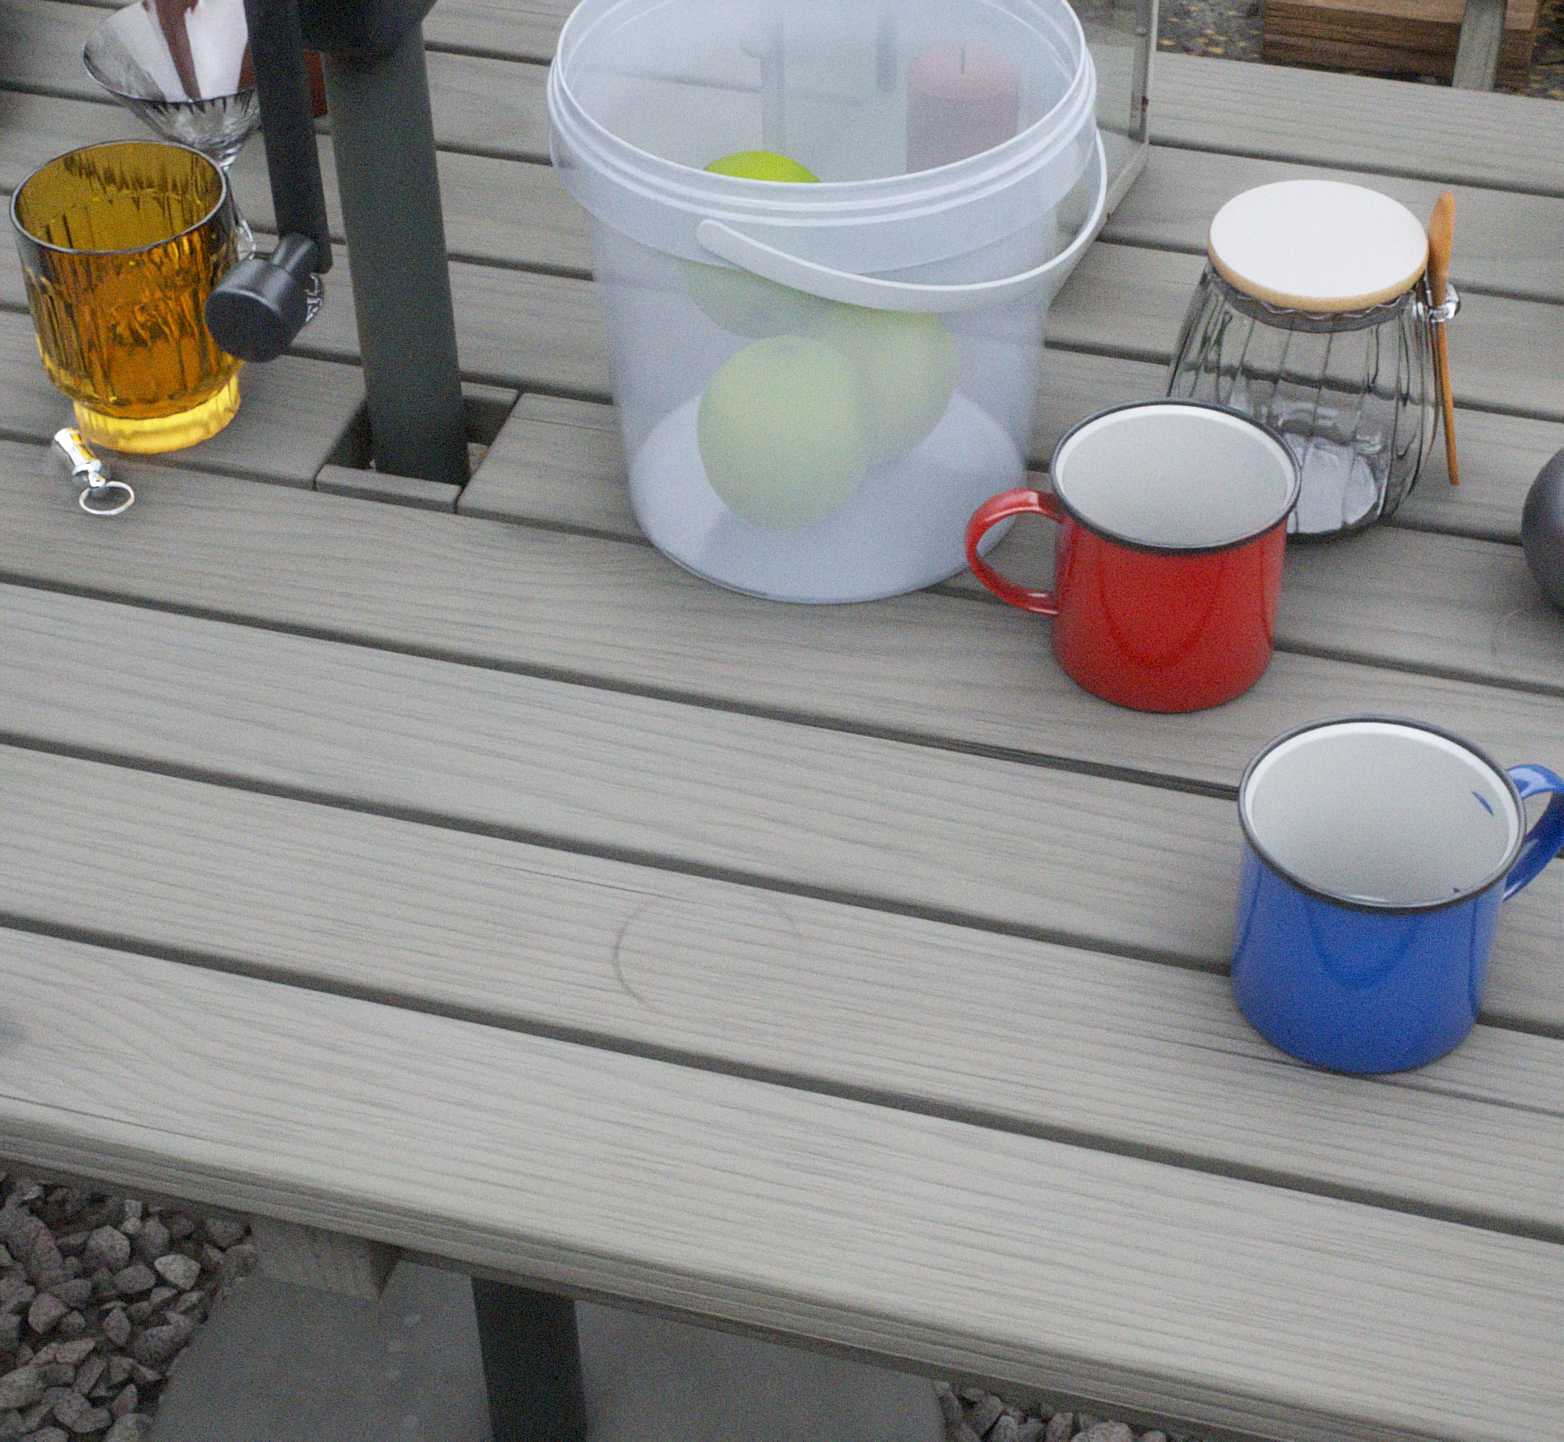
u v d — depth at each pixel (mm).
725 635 1155
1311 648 1147
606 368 1284
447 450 1243
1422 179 1388
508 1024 1018
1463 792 989
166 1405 1743
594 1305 1776
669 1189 957
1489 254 1334
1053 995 1014
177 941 1042
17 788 1100
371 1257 1028
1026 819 1077
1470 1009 983
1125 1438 1774
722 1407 1722
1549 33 2959
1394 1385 897
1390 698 1120
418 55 1133
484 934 1041
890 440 1187
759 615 1163
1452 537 1190
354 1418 1722
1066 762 1103
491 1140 973
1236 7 3009
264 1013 1016
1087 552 1084
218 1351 1768
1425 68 2884
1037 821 1076
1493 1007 1007
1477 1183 952
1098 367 1278
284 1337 1771
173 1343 1839
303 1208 972
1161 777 1095
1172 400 1123
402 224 1168
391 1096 987
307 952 1036
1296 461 1093
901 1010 1011
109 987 1026
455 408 1236
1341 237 1135
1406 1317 915
